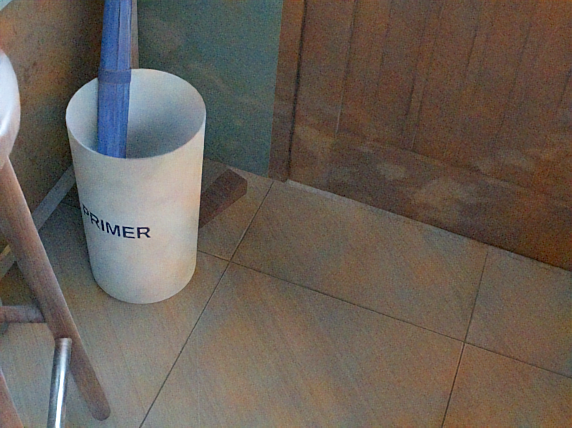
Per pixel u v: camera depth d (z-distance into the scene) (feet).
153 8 4.559
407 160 4.630
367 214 4.939
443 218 4.802
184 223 4.083
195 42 4.610
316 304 4.450
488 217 4.680
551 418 4.073
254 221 4.826
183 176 3.845
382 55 4.296
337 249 4.731
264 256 4.651
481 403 4.107
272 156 4.949
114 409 3.916
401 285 4.588
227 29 4.480
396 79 4.372
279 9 4.286
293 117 4.743
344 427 3.957
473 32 4.038
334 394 4.078
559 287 4.671
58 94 4.052
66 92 4.126
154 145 4.366
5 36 3.448
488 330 4.423
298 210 4.915
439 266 4.706
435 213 4.799
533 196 4.479
